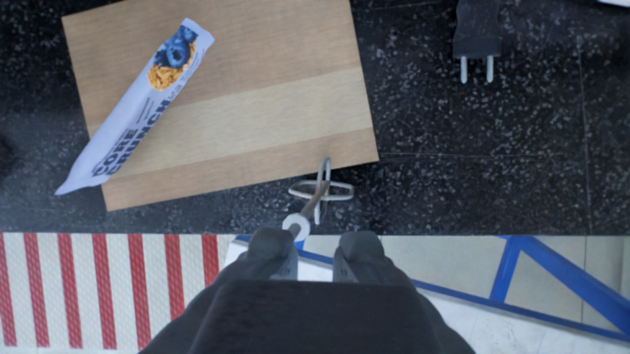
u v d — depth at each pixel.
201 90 0.356
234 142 0.358
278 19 0.344
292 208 0.363
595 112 0.330
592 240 1.207
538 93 0.333
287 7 0.342
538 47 0.329
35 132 0.381
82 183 0.340
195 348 0.051
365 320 0.058
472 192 0.346
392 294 0.065
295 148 0.354
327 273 0.456
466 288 1.260
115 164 0.345
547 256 0.828
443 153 0.345
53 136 0.379
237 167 0.360
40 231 0.391
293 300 0.062
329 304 0.061
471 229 0.350
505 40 0.331
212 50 0.352
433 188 0.349
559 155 0.336
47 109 0.377
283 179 0.362
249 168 0.359
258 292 0.064
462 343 0.114
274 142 0.355
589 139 0.333
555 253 0.840
